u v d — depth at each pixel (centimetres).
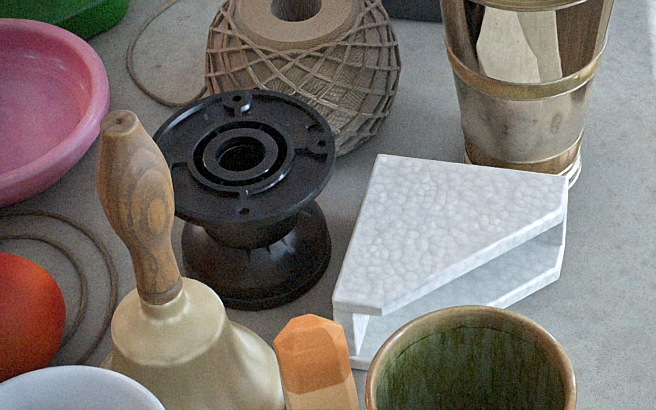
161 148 61.8
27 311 58.3
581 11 58.4
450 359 53.1
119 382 50.8
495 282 63.2
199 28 77.1
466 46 60.8
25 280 58.8
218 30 66.7
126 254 66.0
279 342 53.9
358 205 67.9
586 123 71.4
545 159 65.5
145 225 50.8
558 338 62.2
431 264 59.1
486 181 62.3
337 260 65.5
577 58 60.8
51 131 70.5
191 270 63.7
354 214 67.5
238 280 62.4
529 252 64.4
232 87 66.0
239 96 63.7
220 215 59.0
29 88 72.7
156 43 76.3
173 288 54.5
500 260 64.1
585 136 70.8
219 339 56.2
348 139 68.0
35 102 72.0
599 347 61.8
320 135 61.8
